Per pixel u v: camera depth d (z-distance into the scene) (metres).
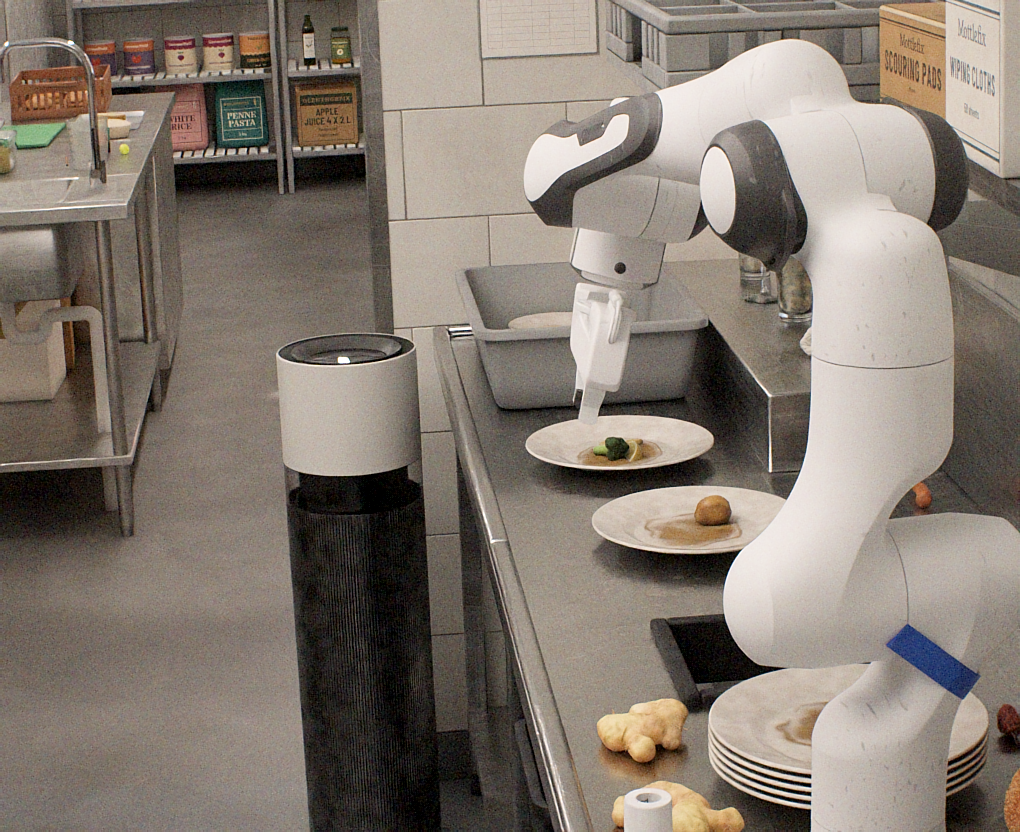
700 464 3.343
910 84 2.303
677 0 2.804
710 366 3.733
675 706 2.372
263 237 10.183
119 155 6.628
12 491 6.495
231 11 11.532
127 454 5.998
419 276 4.205
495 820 3.885
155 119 7.379
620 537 2.961
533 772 2.962
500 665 4.416
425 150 4.146
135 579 5.706
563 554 2.972
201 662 5.132
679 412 3.627
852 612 1.731
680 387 3.683
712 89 1.880
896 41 2.340
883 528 1.727
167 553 5.898
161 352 7.323
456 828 4.249
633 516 3.069
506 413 3.662
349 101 11.307
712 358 3.708
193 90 11.325
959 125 2.089
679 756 2.333
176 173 11.714
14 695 4.974
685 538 2.989
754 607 1.736
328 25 11.594
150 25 11.513
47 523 6.187
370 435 3.802
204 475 6.577
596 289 2.319
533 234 4.203
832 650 1.742
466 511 4.236
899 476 1.712
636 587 2.838
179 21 11.521
